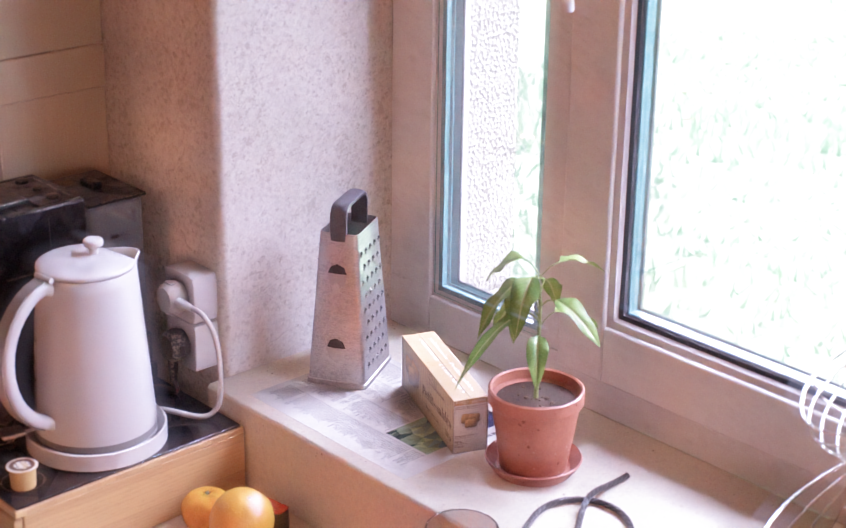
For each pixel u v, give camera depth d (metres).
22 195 2.025
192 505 1.975
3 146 2.097
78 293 1.884
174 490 2.014
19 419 1.907
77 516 1.921
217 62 1.986
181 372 2.213
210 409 2.101
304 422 2.014
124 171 2.198
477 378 2.139
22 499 1.880
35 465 1.899
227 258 2.081
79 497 1.915
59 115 2.142
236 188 2.058
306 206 2.148
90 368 1.912
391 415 2.035
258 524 1.912
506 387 1.905
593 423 2.022
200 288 2.078
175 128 2.079
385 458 1.930
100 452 1.945
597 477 1.894
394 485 1.871
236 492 1.927
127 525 1.978
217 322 2.115
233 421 2.070
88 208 2.032
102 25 2.151
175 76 2.050
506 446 1.869
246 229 2.088
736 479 1.894
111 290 1.897
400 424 2.013
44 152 2.142
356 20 2.119
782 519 1.810
